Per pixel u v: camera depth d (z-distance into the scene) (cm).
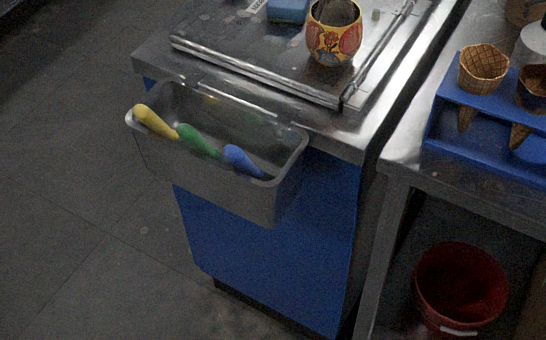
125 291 166.7
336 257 109.9
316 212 102.0
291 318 144.7
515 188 77.1
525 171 78.3
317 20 88.0
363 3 97.7
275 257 124.0
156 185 190.0
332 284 119.0
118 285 167.9
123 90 217.9
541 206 75.2
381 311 140.4
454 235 153.0
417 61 93.0
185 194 125.0
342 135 83.6
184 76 92.2
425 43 95.7
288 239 114.9
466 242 138.1
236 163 76.4
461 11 127.5
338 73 87.2
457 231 153.8
